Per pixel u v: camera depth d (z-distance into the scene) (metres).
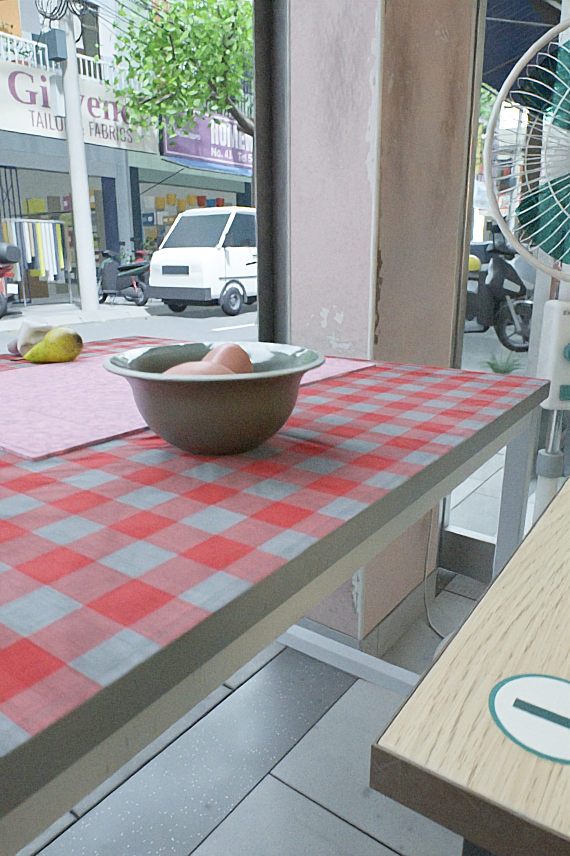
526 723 0.266
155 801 1.050
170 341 1.199
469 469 0.614
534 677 0.296
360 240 1.119
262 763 1.130
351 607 1.331
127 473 0.470
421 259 1.267
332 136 1.105
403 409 0.663
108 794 1.067
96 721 0.236
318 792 1.067
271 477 0.461
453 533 1.763
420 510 0.518
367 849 0.961
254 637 0.337
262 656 1.437
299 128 1.143
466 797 0.235
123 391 0.737
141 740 0.274
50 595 0.301
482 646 0.321
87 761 0.248
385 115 1.061
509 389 0.760
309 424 0.605
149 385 0.461
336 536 0.377
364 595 1.307
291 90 1.134
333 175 1.122
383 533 0.461
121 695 0.245
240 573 0.321
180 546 0.352
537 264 0.977
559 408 1.120
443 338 1.430
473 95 1.462
